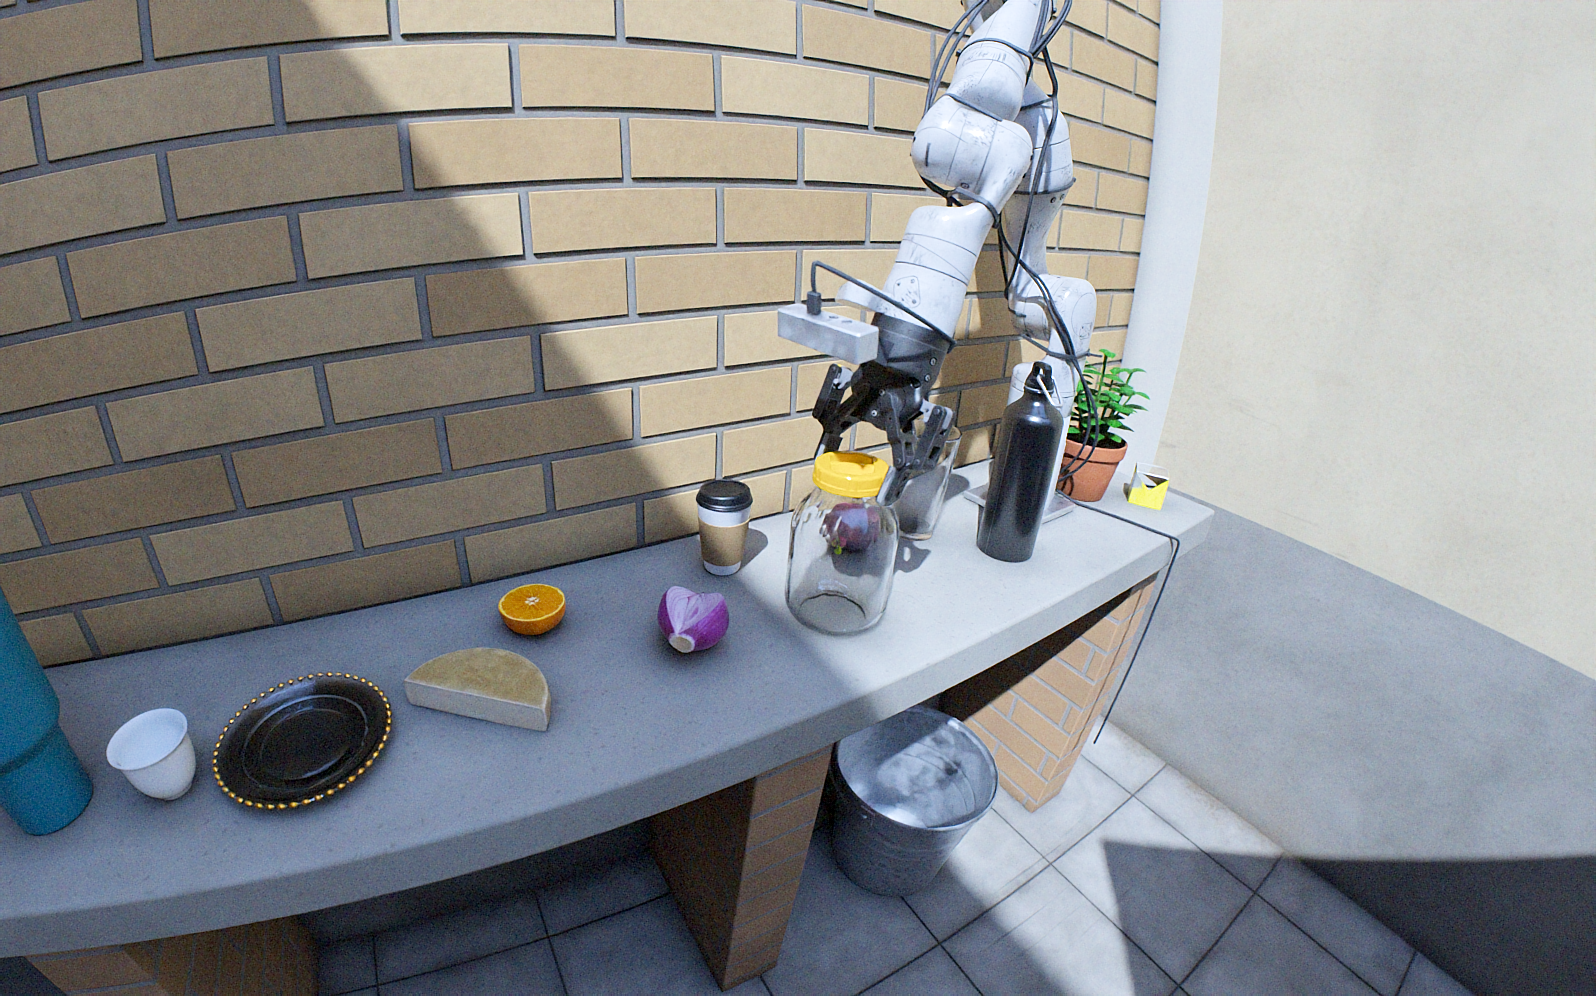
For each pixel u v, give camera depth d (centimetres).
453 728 50.5
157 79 42.9
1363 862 63.9
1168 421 99.6
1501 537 47.2
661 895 96.3
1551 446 40.1
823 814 109.1
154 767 38.7
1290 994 56.2
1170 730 103.8
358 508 64.1
